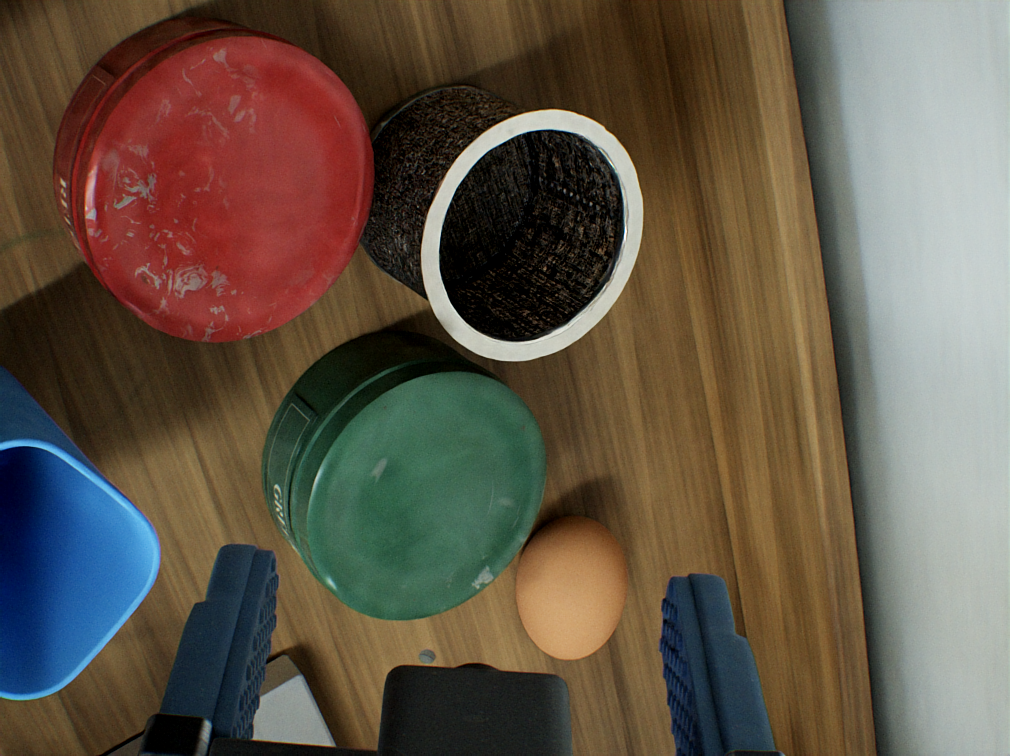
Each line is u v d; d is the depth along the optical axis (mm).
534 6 502
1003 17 412
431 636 574
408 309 519
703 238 547
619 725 645
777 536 597
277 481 497
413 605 509
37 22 419
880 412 561
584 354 564
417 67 488
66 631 396
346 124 436
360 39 475
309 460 479
